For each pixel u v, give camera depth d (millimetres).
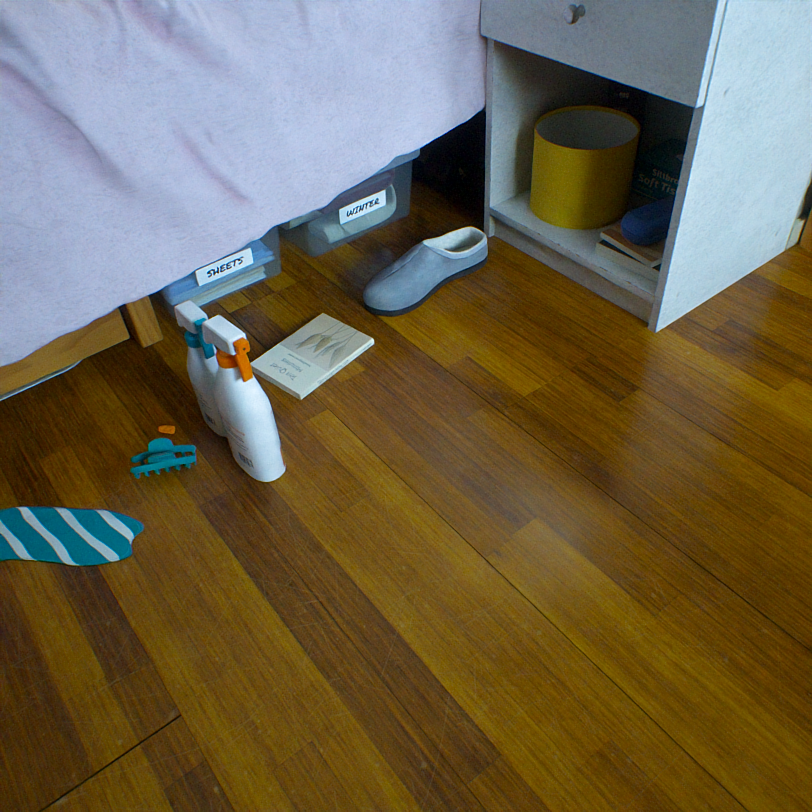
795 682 805
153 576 951
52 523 1018
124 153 999
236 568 953
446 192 1607
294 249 1490
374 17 1117
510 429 1100
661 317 1221
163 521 1014
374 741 786
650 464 1036
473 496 1014
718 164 1076
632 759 758
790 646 834
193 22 998
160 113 1017
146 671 858
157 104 1011
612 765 755
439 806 737
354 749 782
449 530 976
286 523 1000
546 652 846
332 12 1079
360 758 775
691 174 1045
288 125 1109
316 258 1462
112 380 1233
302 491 1038
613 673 824
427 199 1603
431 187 1639
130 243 1079
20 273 999
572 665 833
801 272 1335
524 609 887
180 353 1274
